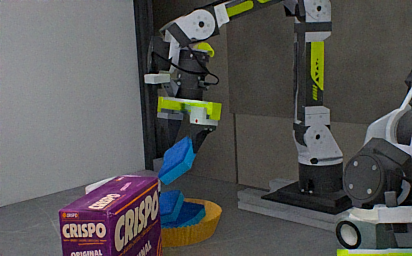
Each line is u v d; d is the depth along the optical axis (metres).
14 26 1.438
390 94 1.622
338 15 1.703
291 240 1.107
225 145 2.124
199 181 1.588
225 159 2.135
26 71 1.468
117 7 1.650
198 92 1.114
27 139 1.484
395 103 1.616
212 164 2.190
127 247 0.684
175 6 2.208
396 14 1.578
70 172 1.581
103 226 0.637
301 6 1.137
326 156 1.201
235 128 2.088
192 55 1.092
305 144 1.196
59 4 1.520
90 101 1.608
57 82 1.531
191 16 1.083
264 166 2.000
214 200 1.397
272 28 1.884
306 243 1.089
